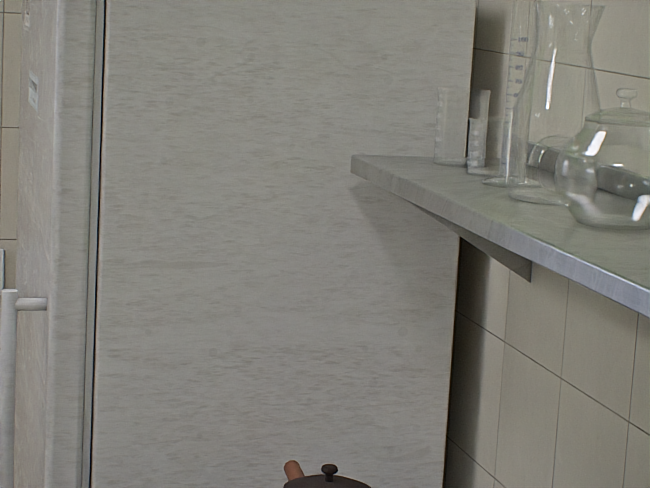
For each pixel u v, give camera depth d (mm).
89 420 2217
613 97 1935
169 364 2220
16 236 2865
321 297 2260
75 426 2201
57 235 2150
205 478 2262
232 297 2226
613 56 1936
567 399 2057
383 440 2322
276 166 2210
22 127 2627
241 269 2223
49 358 2181
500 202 1779
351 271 2265
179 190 2181
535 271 2162
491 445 2313
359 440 2312
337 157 2230
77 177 2142
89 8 2108
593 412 1981
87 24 2111
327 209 2240
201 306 2217
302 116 2207
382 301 2284
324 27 2194
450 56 2247
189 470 2254
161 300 2201
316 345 2270
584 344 2008
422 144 2259
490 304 2322
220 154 2187
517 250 1591
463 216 1741
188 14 2143
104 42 2134
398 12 2217
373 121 2235
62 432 2198
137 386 2214
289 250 2236
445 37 2240
